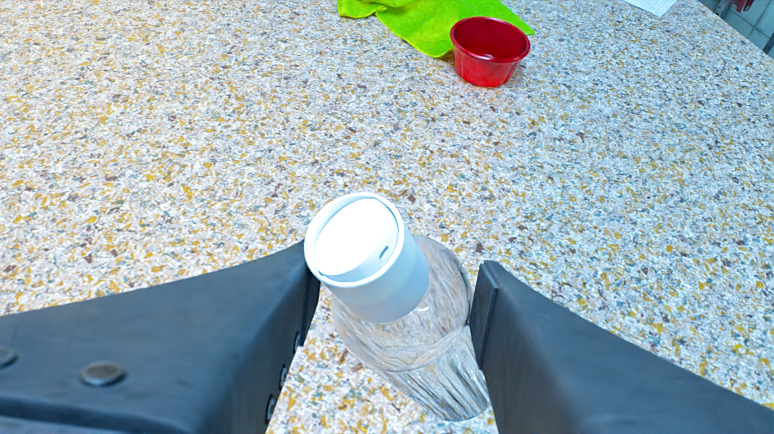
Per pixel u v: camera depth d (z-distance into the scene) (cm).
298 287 11.3
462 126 55.6
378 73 59.8
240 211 45.6
